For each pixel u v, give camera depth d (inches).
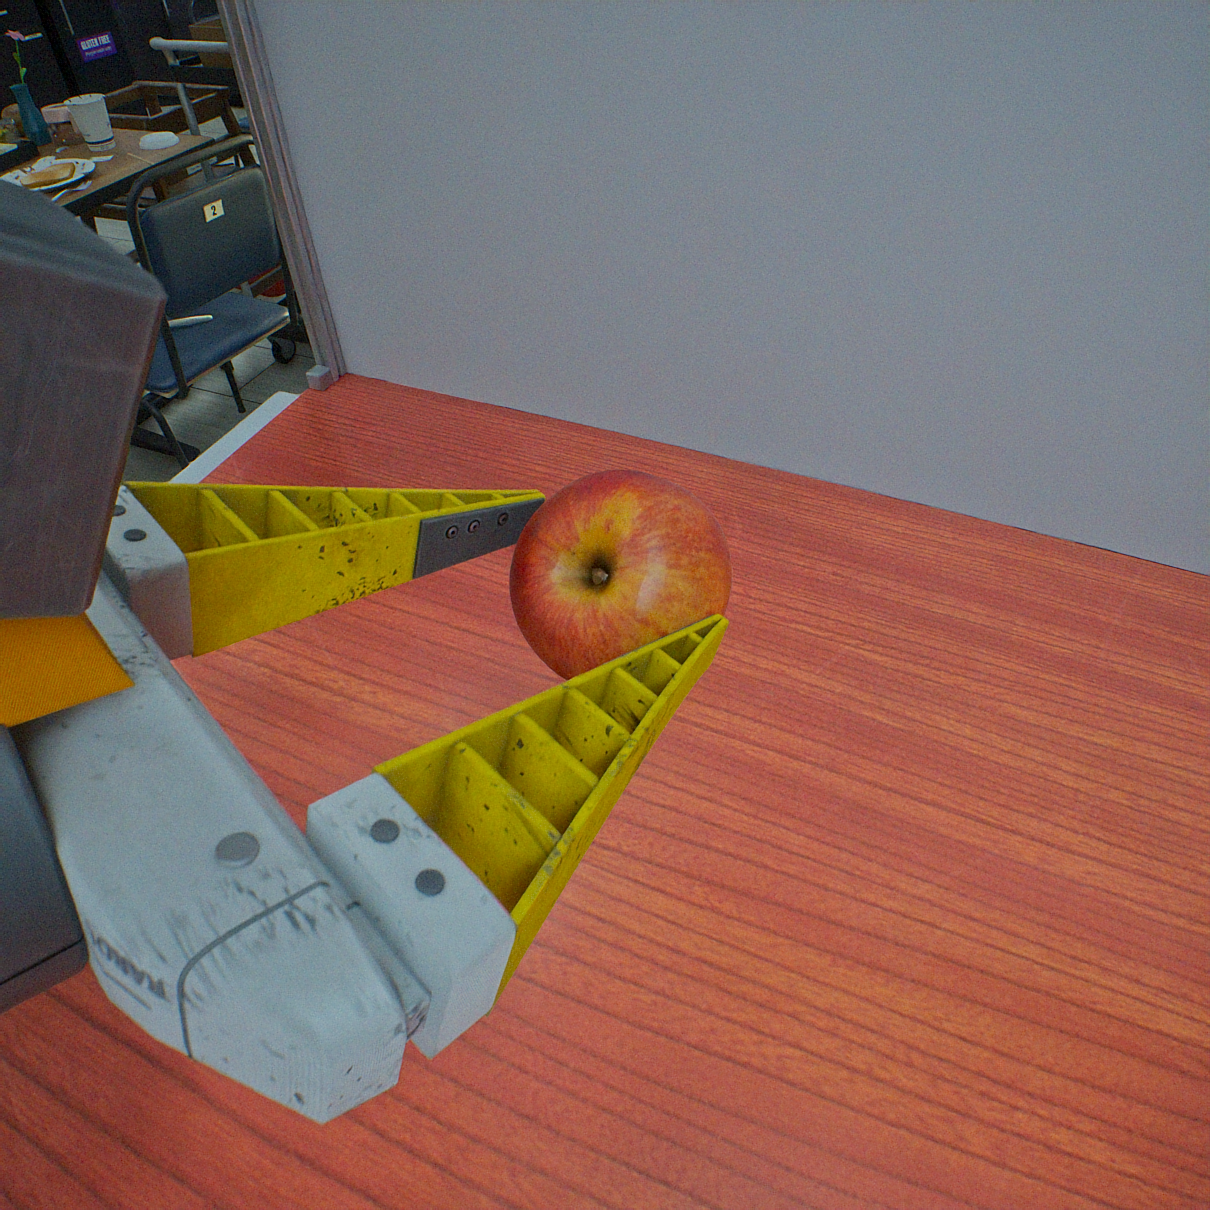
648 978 15.05
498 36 19.63
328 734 18.86
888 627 21.49
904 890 16.30
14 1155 12.59
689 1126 13.29
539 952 15.37
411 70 21.06
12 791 3.72
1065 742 18.90
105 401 3.03
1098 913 15.91
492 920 4.26
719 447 26.59
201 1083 13.56
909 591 22.46
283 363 96.09
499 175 22.42
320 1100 3.80
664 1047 14.18
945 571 23.06
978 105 16.99
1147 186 16.82
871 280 20.75
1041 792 17.93
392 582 8.21
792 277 21.50
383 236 25.35
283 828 4.32
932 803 17.74
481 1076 13.80
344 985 3.71
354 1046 3.64
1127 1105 13.39
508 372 27.59
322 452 26.81
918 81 17.10
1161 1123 13.16
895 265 20.24
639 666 7.12
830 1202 12.48
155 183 81.27
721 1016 14.57
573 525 8.25
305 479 25.76
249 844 4.08
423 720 19.19
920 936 15.62
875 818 17.47
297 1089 3.82
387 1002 3.76
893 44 16.76
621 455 26.83
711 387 25.02
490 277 25.04
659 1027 14.43
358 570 7.73
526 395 28.04
